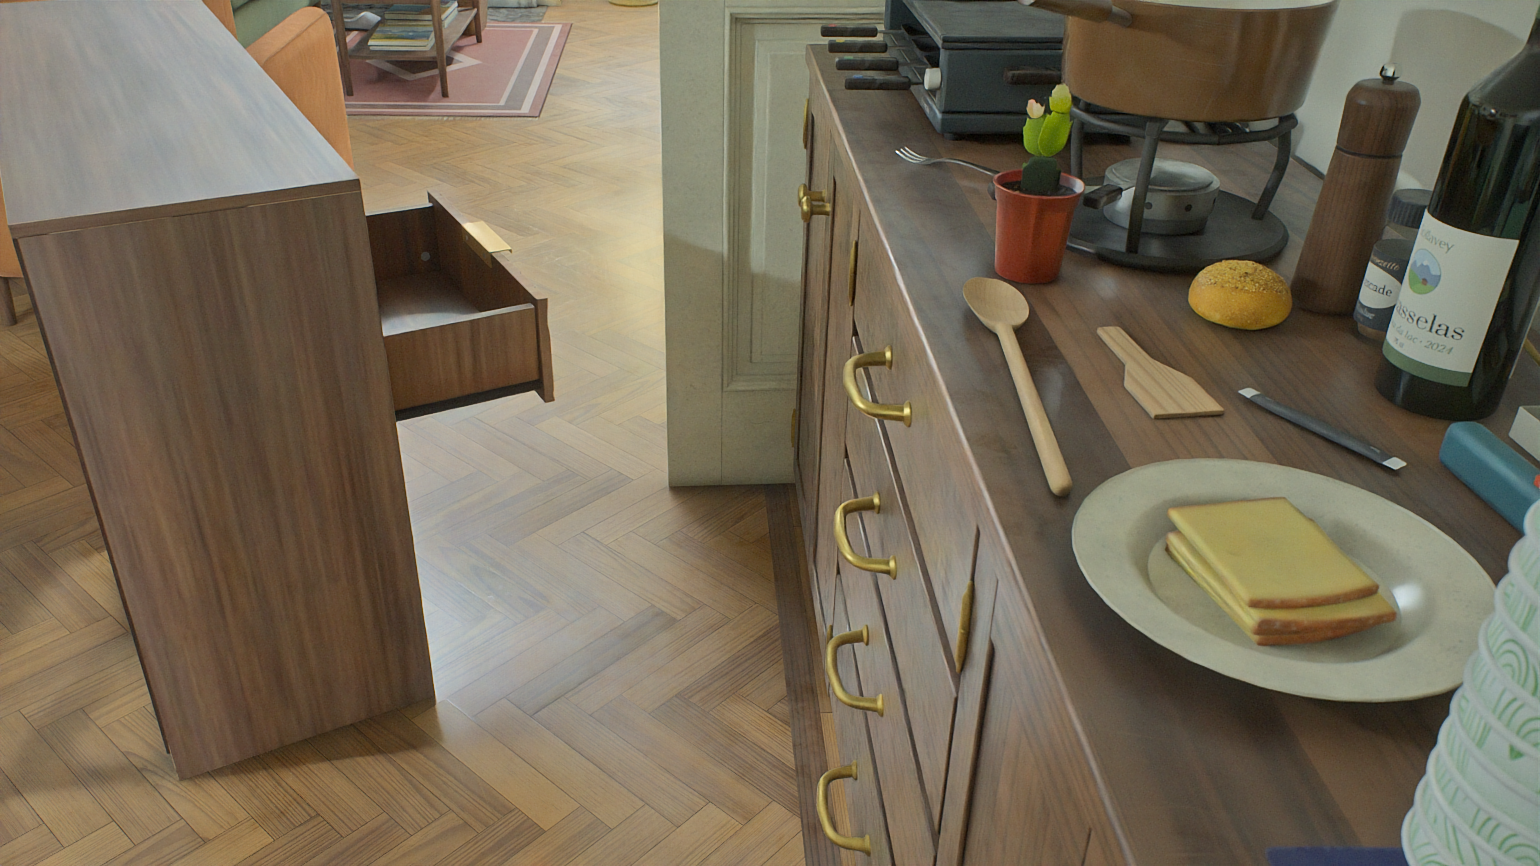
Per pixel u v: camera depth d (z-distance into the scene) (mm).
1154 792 506
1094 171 1223
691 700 1797
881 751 1120
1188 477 686
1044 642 588
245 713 1647
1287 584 588
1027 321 908
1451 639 569
